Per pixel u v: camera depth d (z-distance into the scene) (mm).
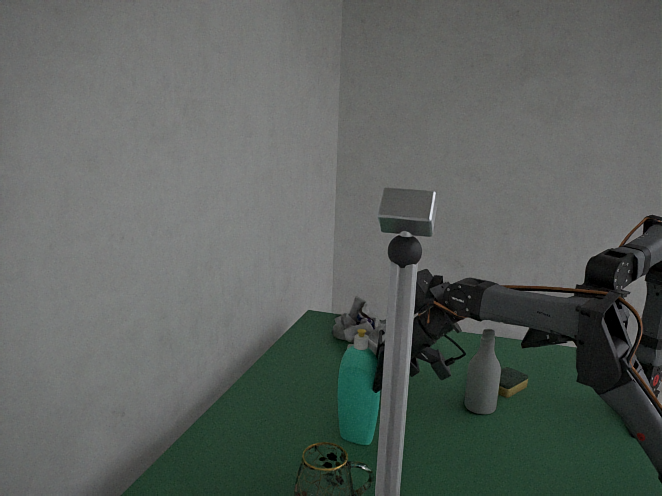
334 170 2251
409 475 1012
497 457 1073
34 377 845
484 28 1986
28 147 790
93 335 968
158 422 1196
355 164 2247
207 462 1028
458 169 2127
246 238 1528
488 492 971
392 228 432
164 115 1102
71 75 854
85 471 980
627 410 784
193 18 1161
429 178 2169
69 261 894
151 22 1028
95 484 1010
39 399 859
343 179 2277
